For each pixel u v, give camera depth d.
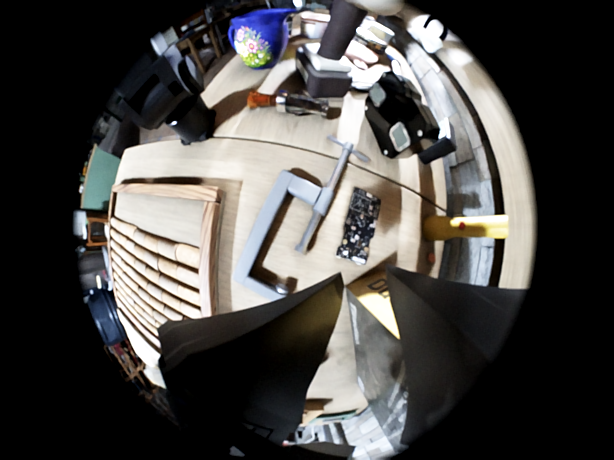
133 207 0.119
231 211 0.153
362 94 0.181
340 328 0.165
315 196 0.149
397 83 0.090
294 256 0.161
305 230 0.163
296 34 0.173
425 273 0.186
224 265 0.151
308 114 0.167
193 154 0.147
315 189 0.149
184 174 0.145
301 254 0.162
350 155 0.172
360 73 0.185
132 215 0.119
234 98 0.155
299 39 0.173
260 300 0.155
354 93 0.179
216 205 0.132
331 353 0.163
